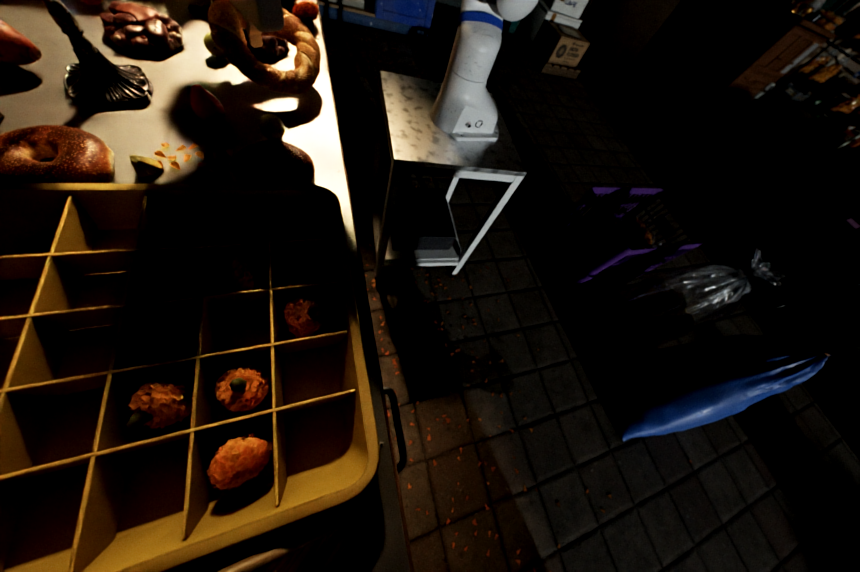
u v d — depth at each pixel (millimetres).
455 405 1111
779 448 1455
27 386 205
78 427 229
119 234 306
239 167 363
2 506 191
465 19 627
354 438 264
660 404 1115
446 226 1199
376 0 2150
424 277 1346
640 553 1046
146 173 340
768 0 3272
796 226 1763
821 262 1696
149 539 200
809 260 1737
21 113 341
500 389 1191
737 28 3477
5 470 195
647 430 1164
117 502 212
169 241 316
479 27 629
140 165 329
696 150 3034
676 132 3118
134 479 224
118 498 213
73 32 332
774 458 1417
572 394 1274
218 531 197
